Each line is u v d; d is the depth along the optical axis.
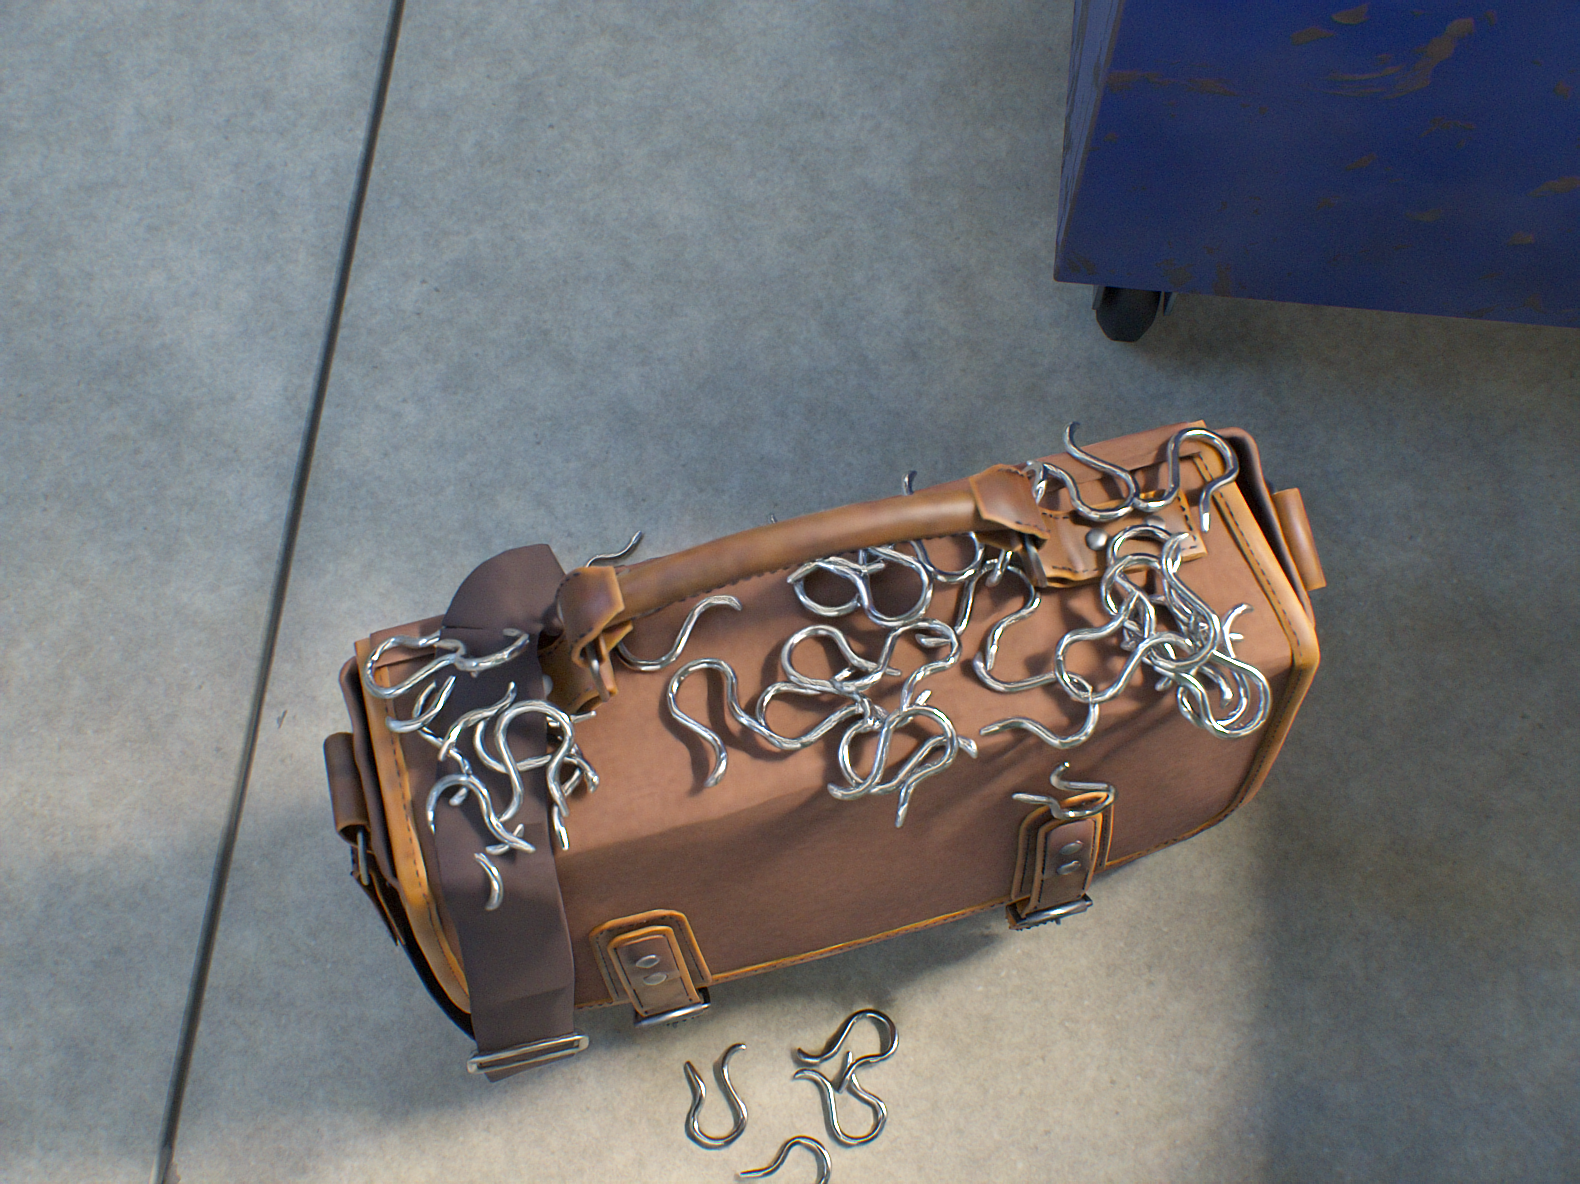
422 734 0.754
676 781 0.747
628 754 0.753
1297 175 0.892
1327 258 0.962
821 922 0.863
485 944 0.777
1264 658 0.765
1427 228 0.924
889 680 0.760
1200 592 0.774
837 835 0.797
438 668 0.757
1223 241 0.957
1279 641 0.766
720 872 0.796
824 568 0.767
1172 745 0.804
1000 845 0.842
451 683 0.754
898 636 0.758
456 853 0.740
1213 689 0.768
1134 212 0.941
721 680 0.763
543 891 0.749
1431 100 0.824
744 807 0.749
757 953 0.879
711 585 0.699
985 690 0.754
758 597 0.779
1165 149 0.884
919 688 0.757
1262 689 0.745
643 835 0.746
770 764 0.751
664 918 0.816
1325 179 0.893
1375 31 0.784
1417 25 0.777
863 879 0.836
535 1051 0.881
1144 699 0.757
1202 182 0.908
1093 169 0.908
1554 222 0.906
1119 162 0.899
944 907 0.889
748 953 0.876
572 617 0.706
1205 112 0.852
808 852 0.803
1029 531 0.713
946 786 0.781
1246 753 0.839
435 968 0.815
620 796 0.746
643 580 0.698
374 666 0.770
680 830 0.749
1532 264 0.945
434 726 0.766
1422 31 0.780
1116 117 0.864
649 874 0.780
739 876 0.804
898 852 0.821
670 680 0.760
